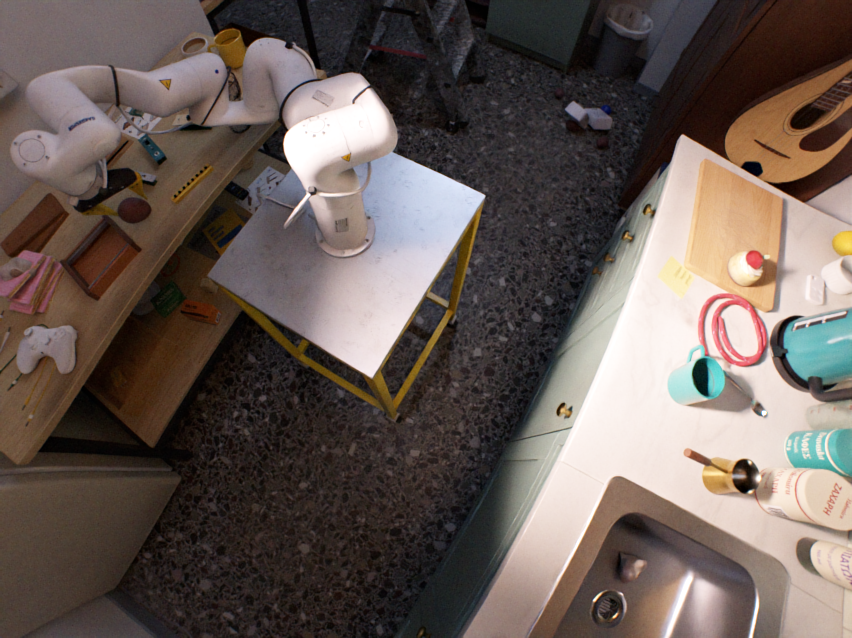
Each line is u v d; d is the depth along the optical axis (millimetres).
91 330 844
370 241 860
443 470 1575
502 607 648
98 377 1341
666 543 802
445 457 1591
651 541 814
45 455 934
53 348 780
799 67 969
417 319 1765
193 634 1346
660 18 1997
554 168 2022
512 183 1986
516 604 649
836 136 932
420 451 1598
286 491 1541
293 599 1406
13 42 839
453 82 1813
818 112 998
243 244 870
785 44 947
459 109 1964
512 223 1914
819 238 893
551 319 1768
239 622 1368
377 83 2207
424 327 1754
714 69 1082
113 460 1188
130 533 1279
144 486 1252
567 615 779
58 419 796
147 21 1049
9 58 844
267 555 1459
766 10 916
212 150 1001
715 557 698
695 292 839
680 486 710
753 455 724
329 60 2281
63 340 787
